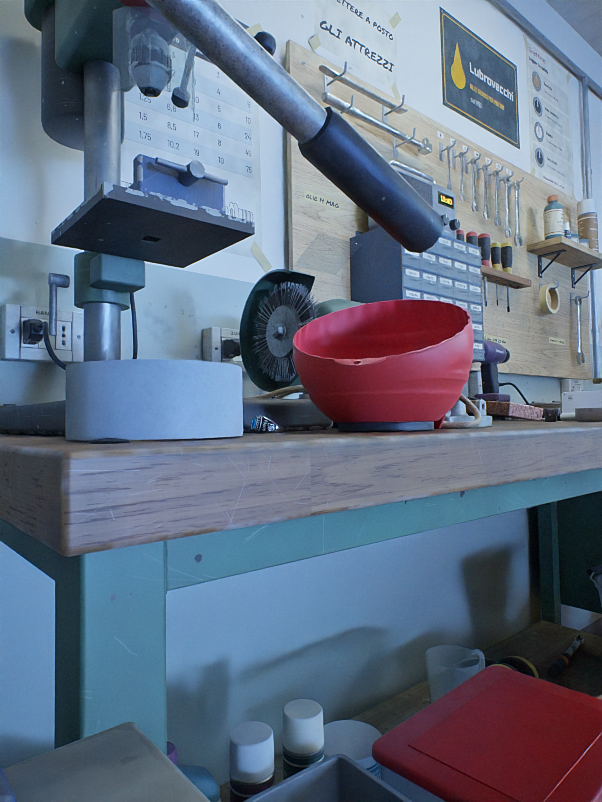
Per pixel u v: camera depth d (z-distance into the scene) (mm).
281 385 864
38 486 237
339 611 1251
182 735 989
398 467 340
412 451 349
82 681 259
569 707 895
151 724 279
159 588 285
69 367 318
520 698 926
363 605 1302
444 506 459
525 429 450
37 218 869
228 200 1101
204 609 1029
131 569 276
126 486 228
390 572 1369
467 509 480
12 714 816
